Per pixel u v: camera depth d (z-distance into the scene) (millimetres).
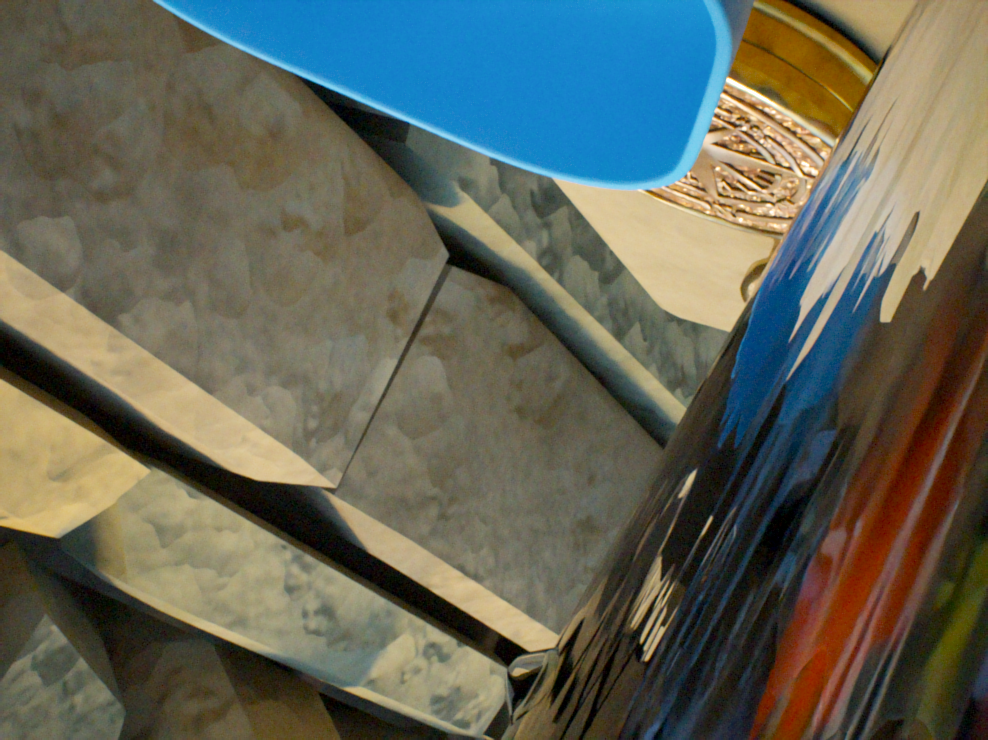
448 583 503
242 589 435
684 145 236
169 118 354
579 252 513
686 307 473
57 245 335
